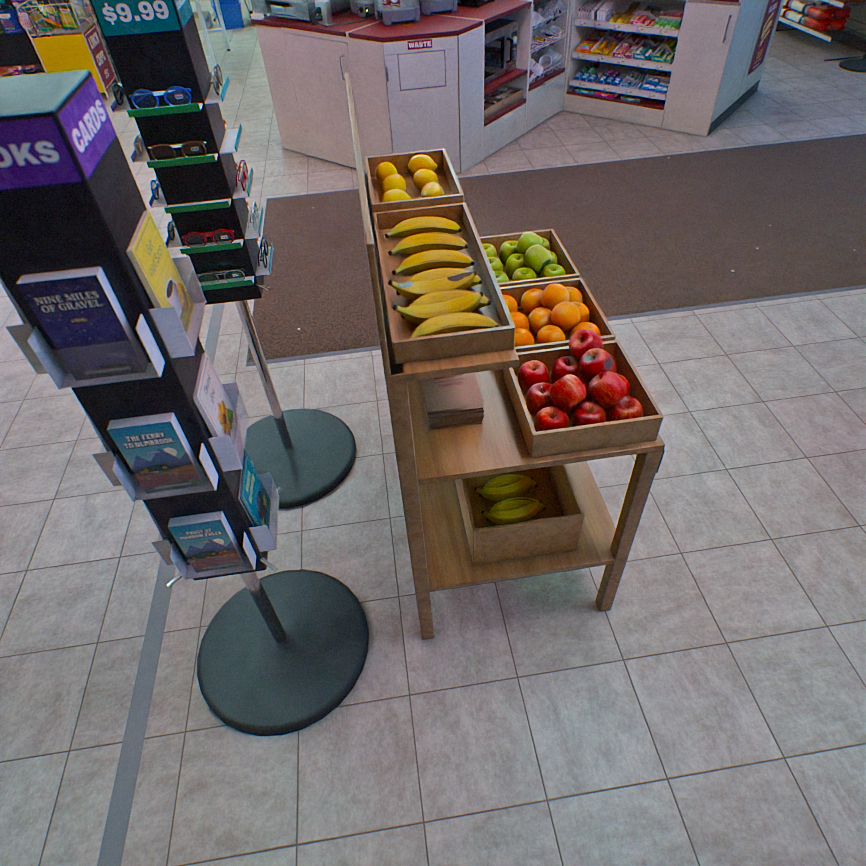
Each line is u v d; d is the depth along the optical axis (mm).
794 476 2224
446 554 1711
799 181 3887
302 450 2370
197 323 1029
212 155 1462
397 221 1458
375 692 1746
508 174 4173
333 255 3507
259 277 1804
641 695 1705
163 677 1807
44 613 1976
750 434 2380
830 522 2077
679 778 1556
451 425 1415
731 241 3403
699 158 4208
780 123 4602
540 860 1449
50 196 763
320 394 2669
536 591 1947
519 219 3706
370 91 3872
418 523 1423
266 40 4172
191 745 1669
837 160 4079
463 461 1340
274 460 2342
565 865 1439
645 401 1369
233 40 7229
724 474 2246
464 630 1866
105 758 1656
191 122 1443
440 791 1561
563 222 3653
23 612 1982
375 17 3958
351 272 3365
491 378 1532
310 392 2682
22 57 6249
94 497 2314
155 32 1310
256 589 1584
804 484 2196
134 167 4602
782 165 4066
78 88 769
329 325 3020
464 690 1738
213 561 1316
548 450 1326
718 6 3977
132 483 1130
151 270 909
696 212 3662
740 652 1777
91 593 2020
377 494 2258
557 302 1590
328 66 3956
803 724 1632
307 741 1662
